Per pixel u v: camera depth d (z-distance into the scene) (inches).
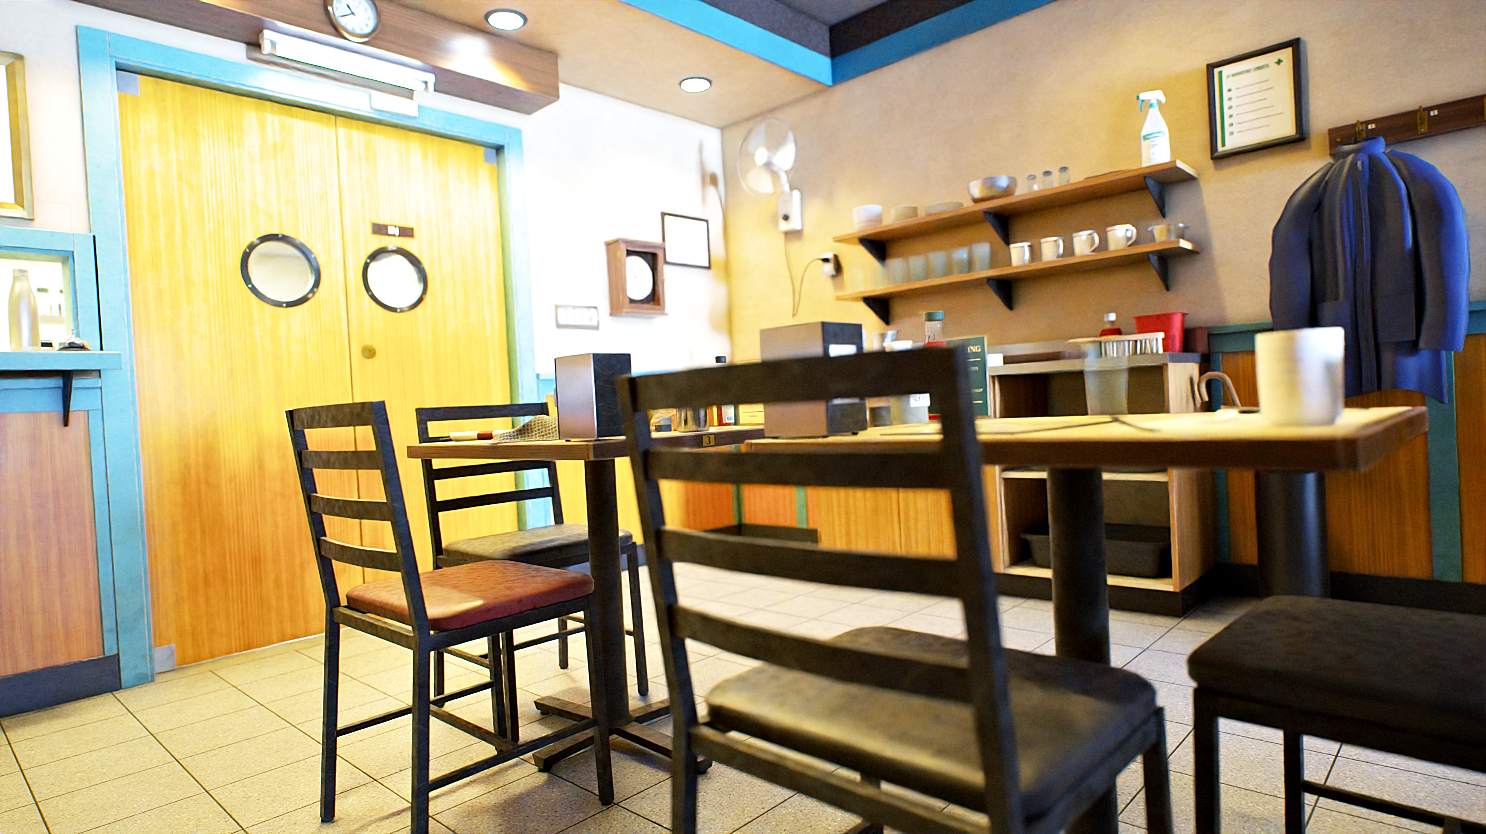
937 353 24.76
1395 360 101.30
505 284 147.30
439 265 138.27
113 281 103.56
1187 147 120.87
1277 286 109.64
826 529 145.92
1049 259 127.49
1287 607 46.07
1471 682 33.66
